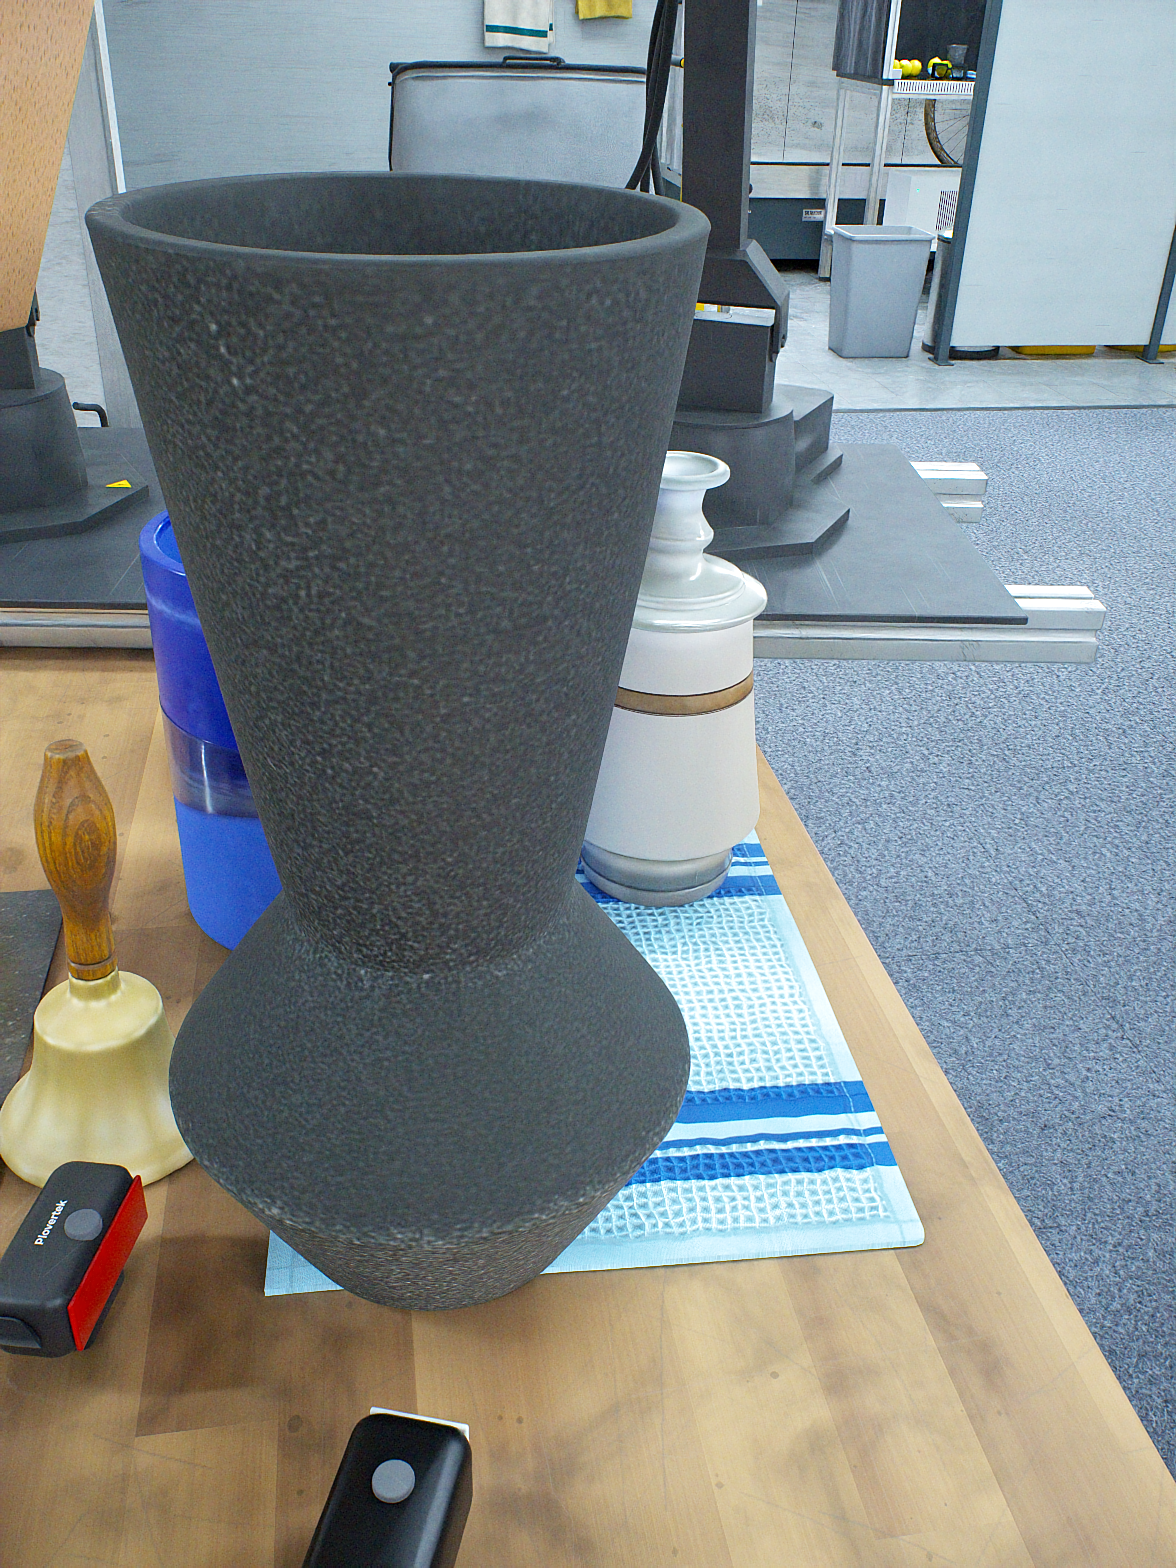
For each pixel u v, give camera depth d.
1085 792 2.401
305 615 0.322
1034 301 5.167
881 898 2.100
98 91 2.684
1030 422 4.514
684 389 0.972
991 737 2.570
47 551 0.920
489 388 0.290
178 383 0.302
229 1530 0.392
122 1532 0.390
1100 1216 1.561
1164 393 4.908
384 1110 0.390
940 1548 0.393
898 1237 0.488
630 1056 0.425
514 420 0.296
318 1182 0.392
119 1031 0.491
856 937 0.648
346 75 6.761
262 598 0.325
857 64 5.918
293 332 0.280
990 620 0.872
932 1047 1.804
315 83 6.756
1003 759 2.497
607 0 6.714
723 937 0.639
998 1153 1.641
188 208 0.359
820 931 0.651
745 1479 0.410
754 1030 0.583
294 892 0.395
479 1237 0.390
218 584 0.333
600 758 0.394
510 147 3.585
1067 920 2.064
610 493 0.325
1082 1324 0.462
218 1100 0.413
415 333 0.279
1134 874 2.179
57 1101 0.496
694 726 0.604
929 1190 0.511
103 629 0.891
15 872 0.674
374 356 0.281
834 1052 0.572
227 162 6.864
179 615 0.537
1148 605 3.161
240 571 0.324
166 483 0.331
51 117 0.440
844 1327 0.458
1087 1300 1.459
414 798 0.353
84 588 0.866
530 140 3.585
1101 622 0.908
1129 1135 1.674
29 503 0.963
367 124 6.882
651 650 0.590
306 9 6.597
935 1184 0.514
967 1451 0.420
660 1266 0.477
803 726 2.587
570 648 0.344
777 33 6.952
